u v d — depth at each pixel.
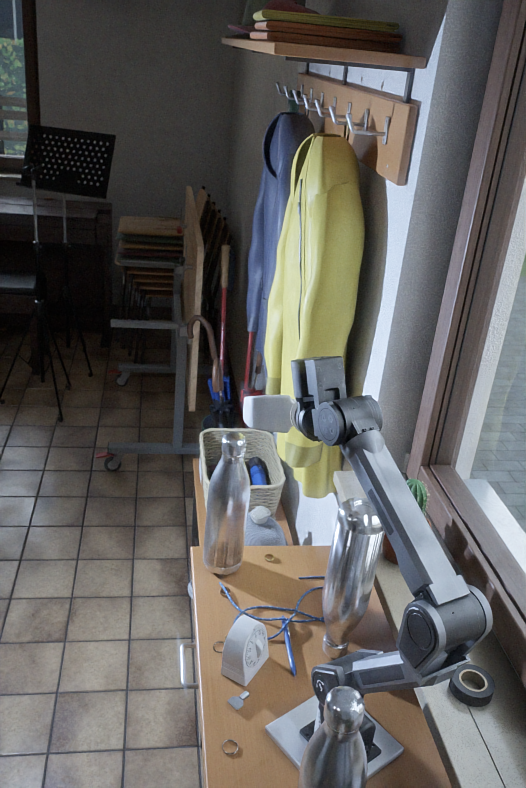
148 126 4.463
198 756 2.002
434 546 0.858
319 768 0.834
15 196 4.546
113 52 4.259
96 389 3.956
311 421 1.011
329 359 0.985
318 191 1.500
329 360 0.984
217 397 2.710
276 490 2.201
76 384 3.989
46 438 3.446
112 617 2.441
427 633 0.809
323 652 1.285
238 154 4.104
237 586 1.420
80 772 1.926
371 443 0.914
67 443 3.422
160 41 4.265
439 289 1.399
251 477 2.406
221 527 1.381
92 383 4.017
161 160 4.561
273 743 1.109
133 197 4.639
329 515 1.863
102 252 4.555
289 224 1.676
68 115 4.378
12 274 4.003
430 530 0.870
